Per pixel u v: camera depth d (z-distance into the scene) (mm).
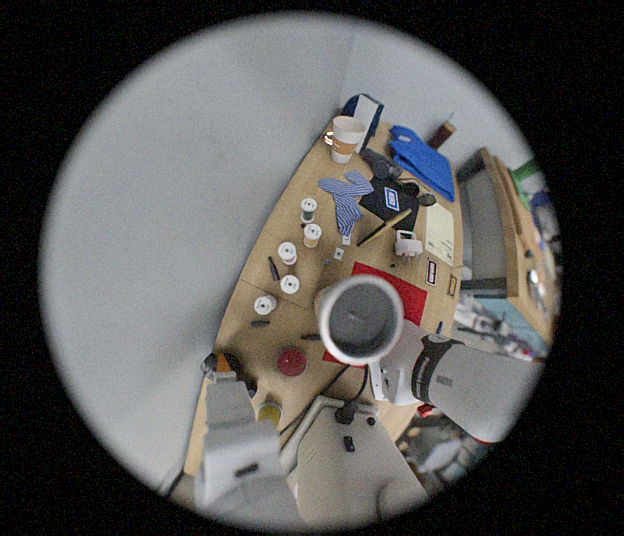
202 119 75
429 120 279
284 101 148
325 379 252
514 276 142
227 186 161
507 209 164
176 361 168
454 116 207
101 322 56
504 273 187
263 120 142
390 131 329
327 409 199
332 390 247
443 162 308
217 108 79
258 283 280
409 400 159
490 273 232
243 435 64
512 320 204
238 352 260
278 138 202
